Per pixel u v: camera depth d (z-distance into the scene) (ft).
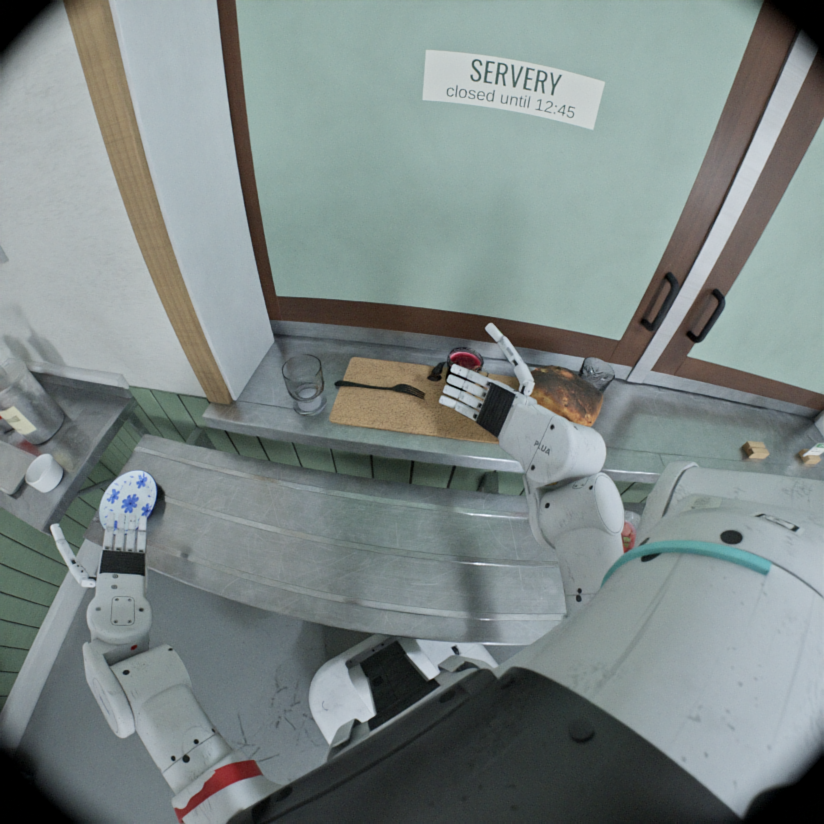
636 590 0.273
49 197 1.068
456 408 1.879
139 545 1.420
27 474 1.541
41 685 2.163
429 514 2.098
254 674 3.035
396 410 2.216
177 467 2.154
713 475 0.500
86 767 1.758
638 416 2.345
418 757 0.191
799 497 0.332
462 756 0.173
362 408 2.209
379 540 1.954
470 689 0.271
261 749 2.432
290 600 1.645
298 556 1.834
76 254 1.349
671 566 0.268
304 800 0.182
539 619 1.629
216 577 1.668
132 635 0.832
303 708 2.845
